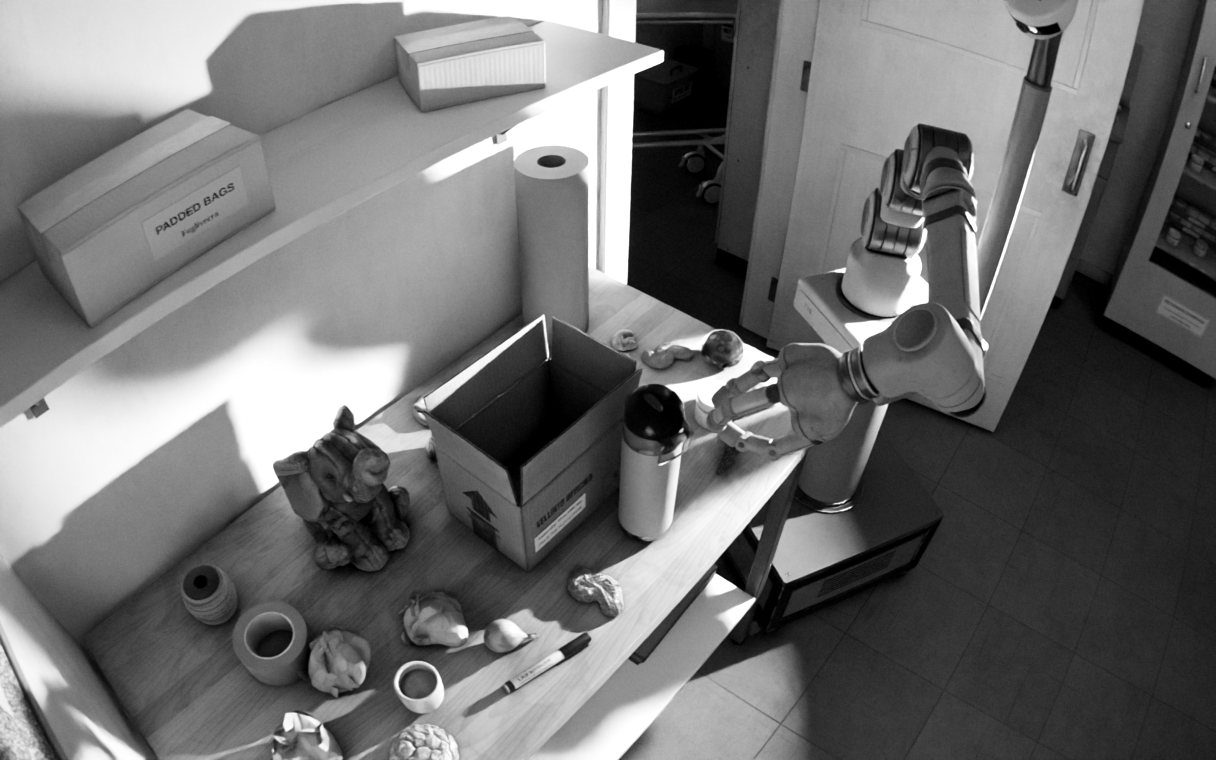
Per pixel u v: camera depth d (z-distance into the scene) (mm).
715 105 4413
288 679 934
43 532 857
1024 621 1924
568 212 1279
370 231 1152
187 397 998
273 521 1148
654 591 1076
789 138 2329
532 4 1185
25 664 580
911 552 1945
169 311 670
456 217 1290
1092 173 1793
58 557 891
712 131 3539
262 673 912
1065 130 1773
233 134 714
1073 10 906
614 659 995
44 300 660
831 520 1867
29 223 617
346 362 1233
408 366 1361
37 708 480
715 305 2987
